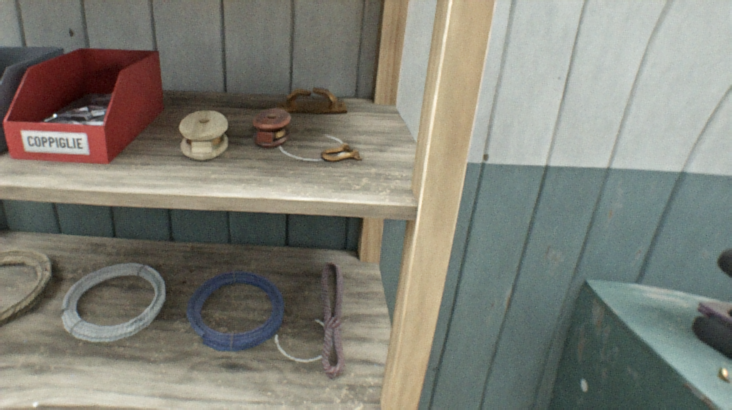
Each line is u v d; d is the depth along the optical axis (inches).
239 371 27.49
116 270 35.47
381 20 31.26
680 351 33.80
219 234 40.06
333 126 28.18
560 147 35.37
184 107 31.09
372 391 26.31
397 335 22.21
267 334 29.74
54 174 21.05
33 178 20.59
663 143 34.79
